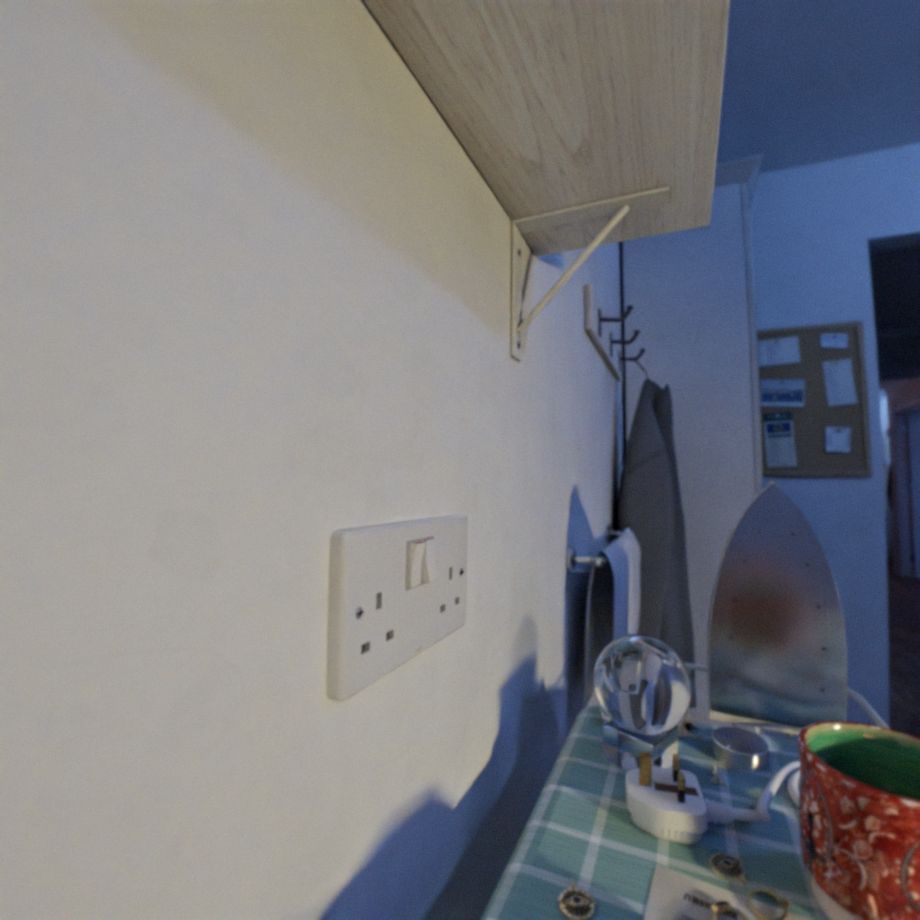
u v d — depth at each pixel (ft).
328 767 0.733
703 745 1.311
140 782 0.471
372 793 0.836
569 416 2.381
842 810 0.725
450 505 1.148
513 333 1.566
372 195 0.871
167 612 0.507
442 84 1.031
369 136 0.863
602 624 2.610
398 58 0.958
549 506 1.995
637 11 0.846
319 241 0.740
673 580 3.579
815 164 5.647
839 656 1.368
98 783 0.435
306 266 0.713
